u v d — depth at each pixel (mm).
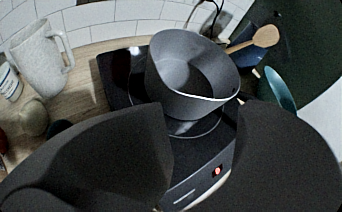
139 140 60
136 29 349
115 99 188
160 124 82
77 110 210
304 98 334
